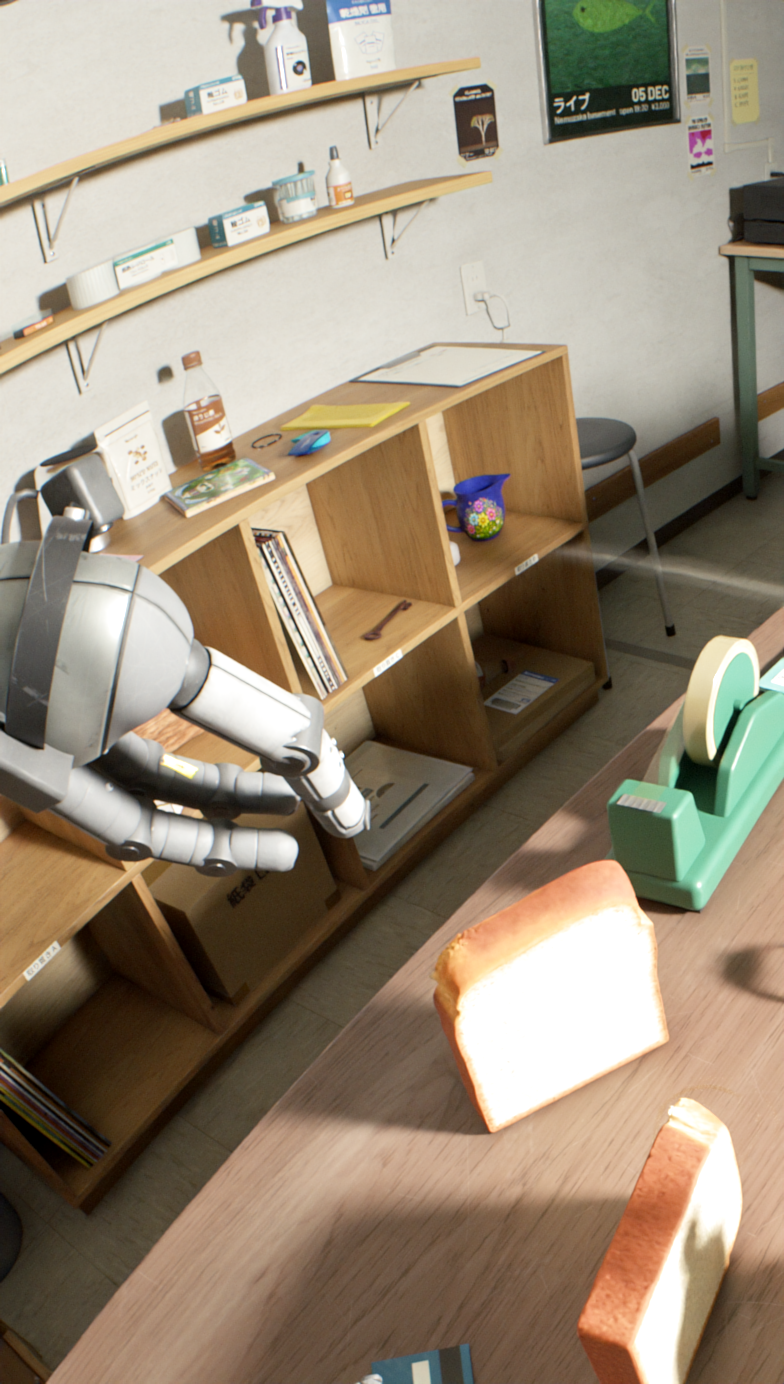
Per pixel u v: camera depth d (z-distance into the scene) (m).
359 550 1.841
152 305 1.280
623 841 0.691
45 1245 1.576
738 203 2.441
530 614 2.318
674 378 2.622
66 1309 1.506
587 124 1.828
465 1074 0.585
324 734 0.324
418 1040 0.665
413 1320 0.550
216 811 0.355
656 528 2.887
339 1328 0.546
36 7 0.698
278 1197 0.596
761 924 0.720
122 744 0.311
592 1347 0.426
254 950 1.775
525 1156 0.612
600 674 2.362
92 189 1.042
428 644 1.955
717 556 2.893
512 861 0.764
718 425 2.880
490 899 0.740
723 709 0.723
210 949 1.674
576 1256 0.574
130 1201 1.632
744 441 2.980
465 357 1.730
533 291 2.020
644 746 0.844
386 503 1.717
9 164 0.884
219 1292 0.557
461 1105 0.634
